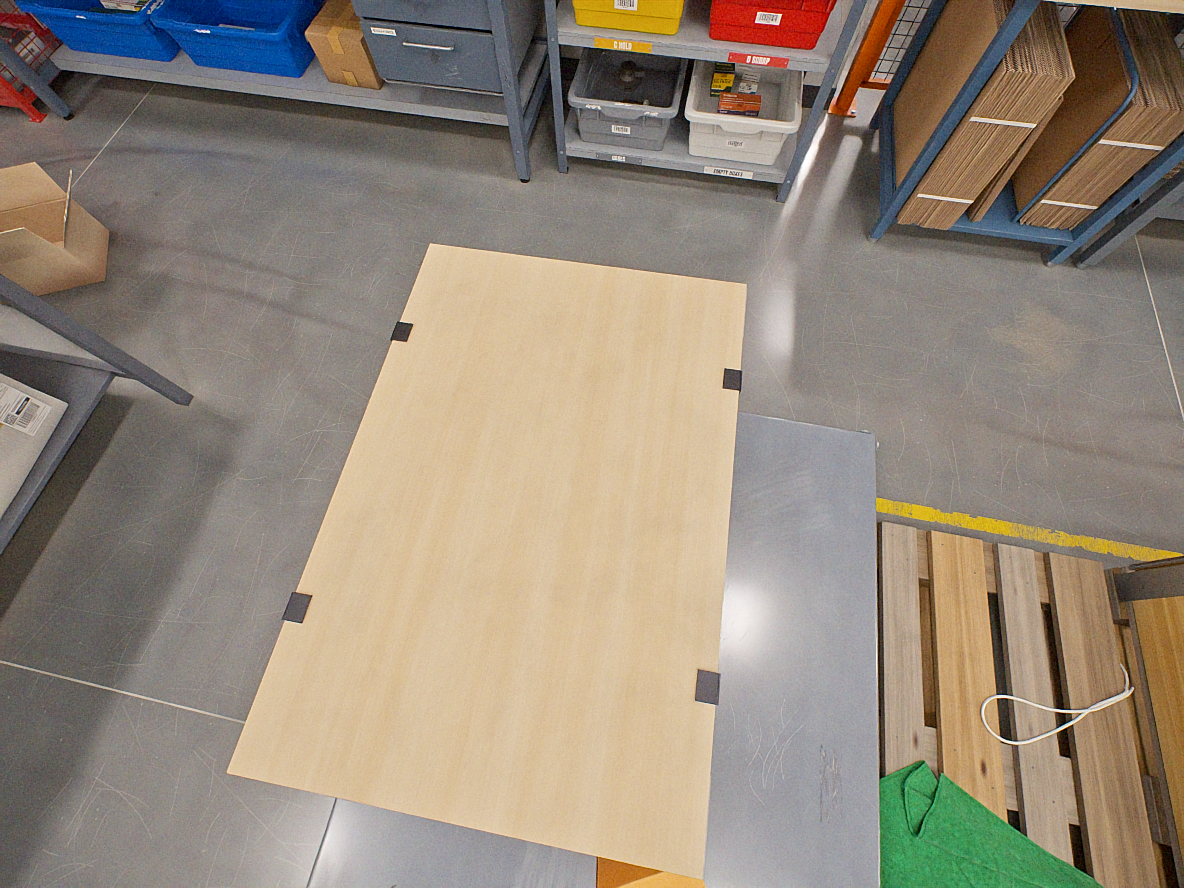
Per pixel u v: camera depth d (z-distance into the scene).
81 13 2.161
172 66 2.324
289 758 0.474
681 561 0.538
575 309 0.665
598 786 0.462
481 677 0.498
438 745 0.476
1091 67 1.729
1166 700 1.292
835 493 1.067
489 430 0.600
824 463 1.094
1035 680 1.351
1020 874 1.173
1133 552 1.616
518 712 0.486
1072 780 1.283
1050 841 1.218
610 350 0.640
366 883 0.828
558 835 0.448
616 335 0.649
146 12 2.158
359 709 0.489
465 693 0.493
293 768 0.471
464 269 0.694
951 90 1.732
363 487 0.575
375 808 0.867
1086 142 1.663
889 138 2.156
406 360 0.639
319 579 0.537
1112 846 1.212
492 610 0.522
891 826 1.231
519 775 0.466
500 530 0.554
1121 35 1.601
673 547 0.544
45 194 2.014
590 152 2.183
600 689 0.492
